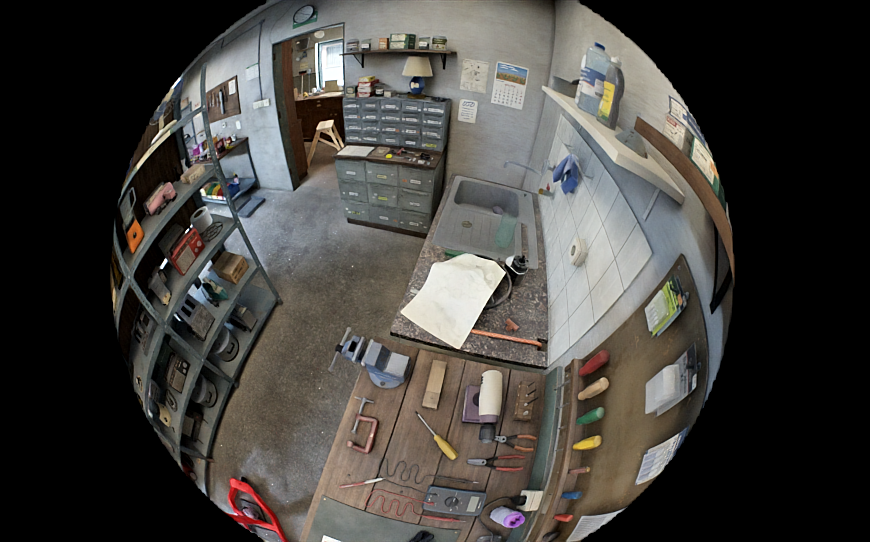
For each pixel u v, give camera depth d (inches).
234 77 68.43
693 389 5.41
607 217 24.46
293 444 49.58
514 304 40.17
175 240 34.93
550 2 29.43
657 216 14.78
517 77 59.61
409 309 38.75
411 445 25.54
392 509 19.63
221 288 52.73
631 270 18.29
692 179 4.11
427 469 23.56
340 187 89.32
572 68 34.55
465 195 67.10
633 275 17.82
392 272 88.27
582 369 20.53
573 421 17.94
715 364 4.06
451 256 45.94
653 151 14.30
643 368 12.77
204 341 45.27
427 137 76.04
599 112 16.96
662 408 8.36
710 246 7.23
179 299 35.15
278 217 105.98
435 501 19.72
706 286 7.59
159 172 30.57
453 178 64.31
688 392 5.90
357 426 26.59
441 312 37.63
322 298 79.87
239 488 32.30
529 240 50.27
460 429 27.01
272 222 103.66
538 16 38.09
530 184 74.71
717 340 4.84
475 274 38.42
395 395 29.62
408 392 29.99
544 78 56.61
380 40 52.68
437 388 29.74
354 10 47.93
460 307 36.57
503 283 42.85
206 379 48.07
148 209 26.33
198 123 90.83
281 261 89.02
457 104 72.89
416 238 99.59
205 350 43.91
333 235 98.93
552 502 12.72
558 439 21.17
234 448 43.60
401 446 25.39
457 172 92.78
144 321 26.14
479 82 64.83
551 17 36.16
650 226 15.93
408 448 25.27
